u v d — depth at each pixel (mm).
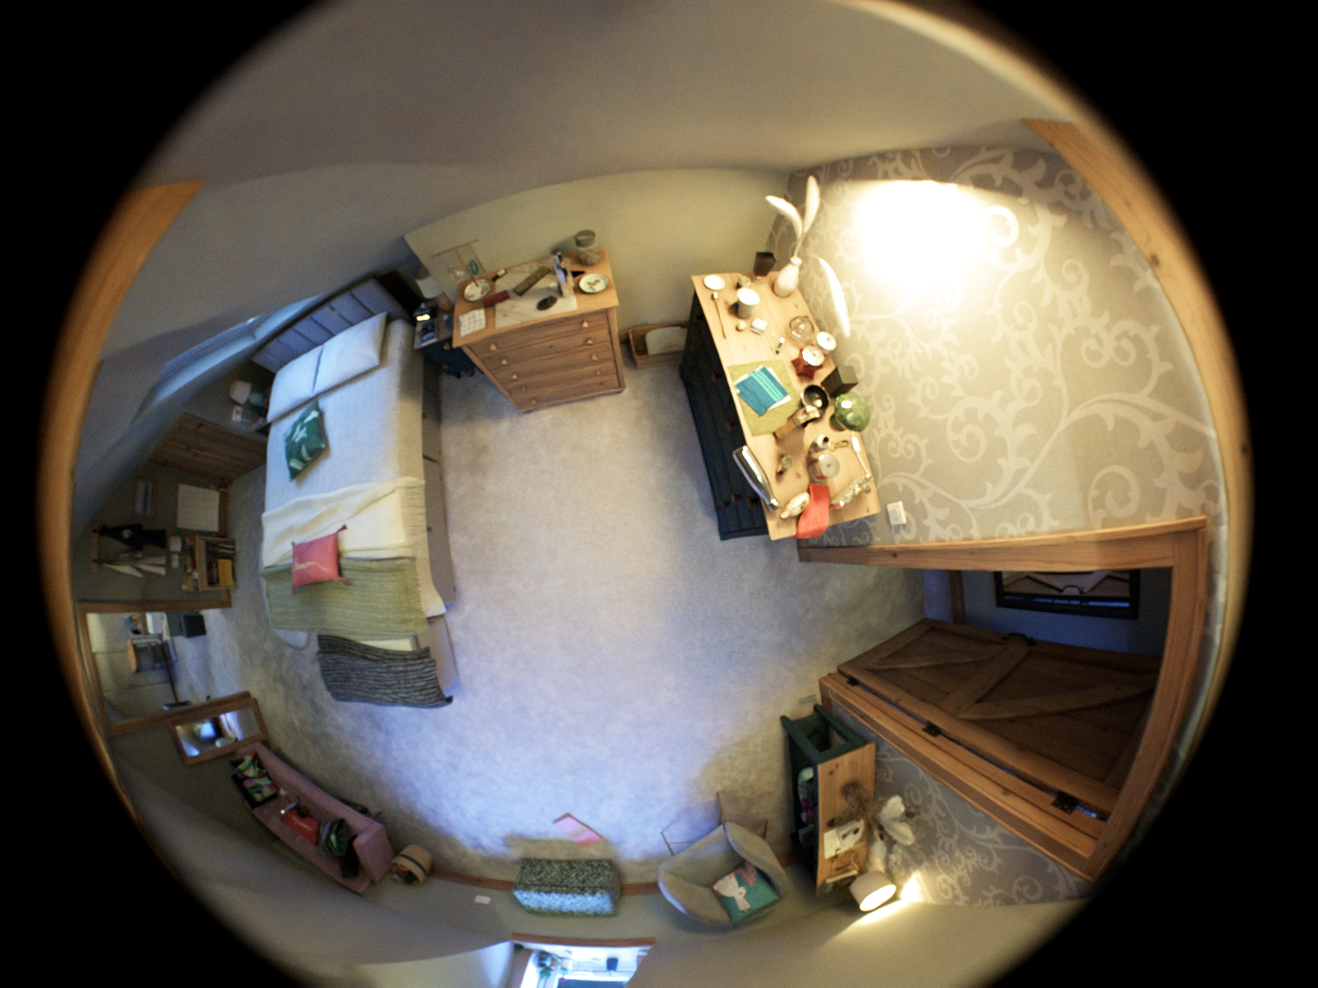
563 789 1847
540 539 2126
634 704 1958
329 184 306
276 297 766
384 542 1481
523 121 401
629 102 396
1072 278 241
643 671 1994
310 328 1480
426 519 1888
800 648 1998
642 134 596
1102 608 683
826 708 1855
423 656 1617
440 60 133
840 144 566
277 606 1414
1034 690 734
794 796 1678
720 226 1370
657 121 512
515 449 2219
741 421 1257
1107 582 675
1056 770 327
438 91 202
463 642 2022
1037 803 294
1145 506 189
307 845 1027
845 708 1587
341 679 1490
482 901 1329
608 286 1346
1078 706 452
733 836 1344
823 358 1186
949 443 801
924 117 253
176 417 981
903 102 231
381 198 518
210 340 797
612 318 1440
